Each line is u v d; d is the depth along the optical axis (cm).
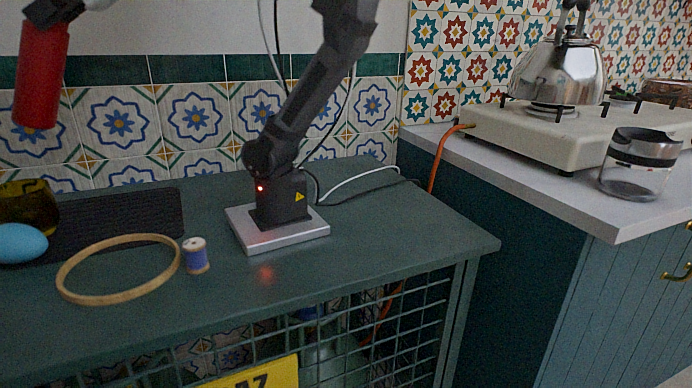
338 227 66.6
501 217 75.7
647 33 134.4
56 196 74.8
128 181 81.3
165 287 50.6
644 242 69.8
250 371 55.0
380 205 75.1
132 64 73.0
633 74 140.6
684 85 104.1
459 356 96.1
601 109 93.0
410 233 65.4
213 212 70.5
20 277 51.7
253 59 82.1
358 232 65.3
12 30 64.0
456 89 108.0
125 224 65.1
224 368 114.3
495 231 77.8
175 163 83.9
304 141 95.2
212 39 77.4
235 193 78.4
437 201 77.5
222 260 56.6
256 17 79.2
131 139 78.2
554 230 65.0
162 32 73.2
